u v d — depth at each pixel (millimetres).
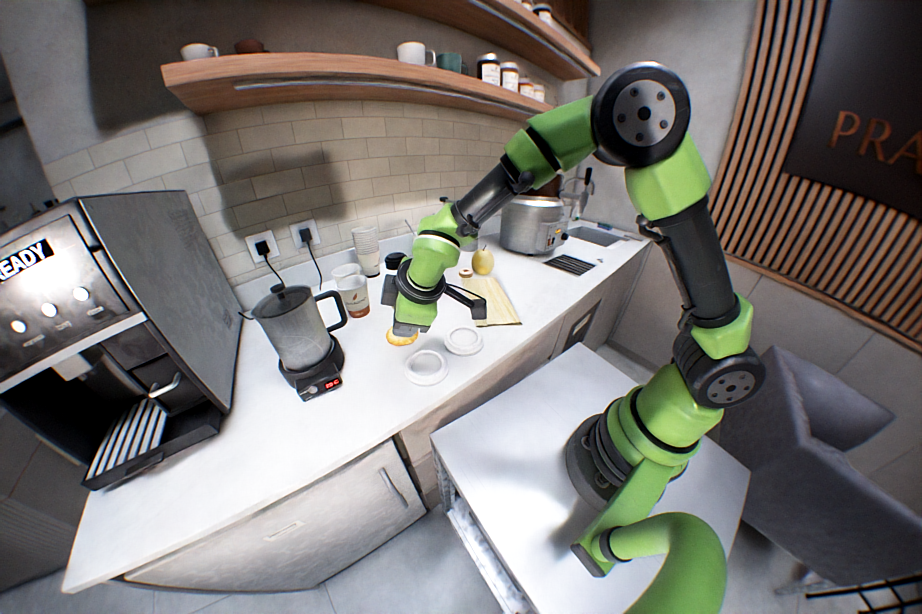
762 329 772
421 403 364
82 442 170
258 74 280
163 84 263
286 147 509
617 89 95
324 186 626
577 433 352
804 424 328
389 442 384
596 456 287
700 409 170
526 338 483
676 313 1188
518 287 671
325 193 638
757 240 692
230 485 237
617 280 978
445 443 402
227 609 480
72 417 167
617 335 1611
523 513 295
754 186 627
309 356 359
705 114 682
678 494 265
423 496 732
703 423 166
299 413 345
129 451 221
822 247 447
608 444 263
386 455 394
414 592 636
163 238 262
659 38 650
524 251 857
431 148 767
